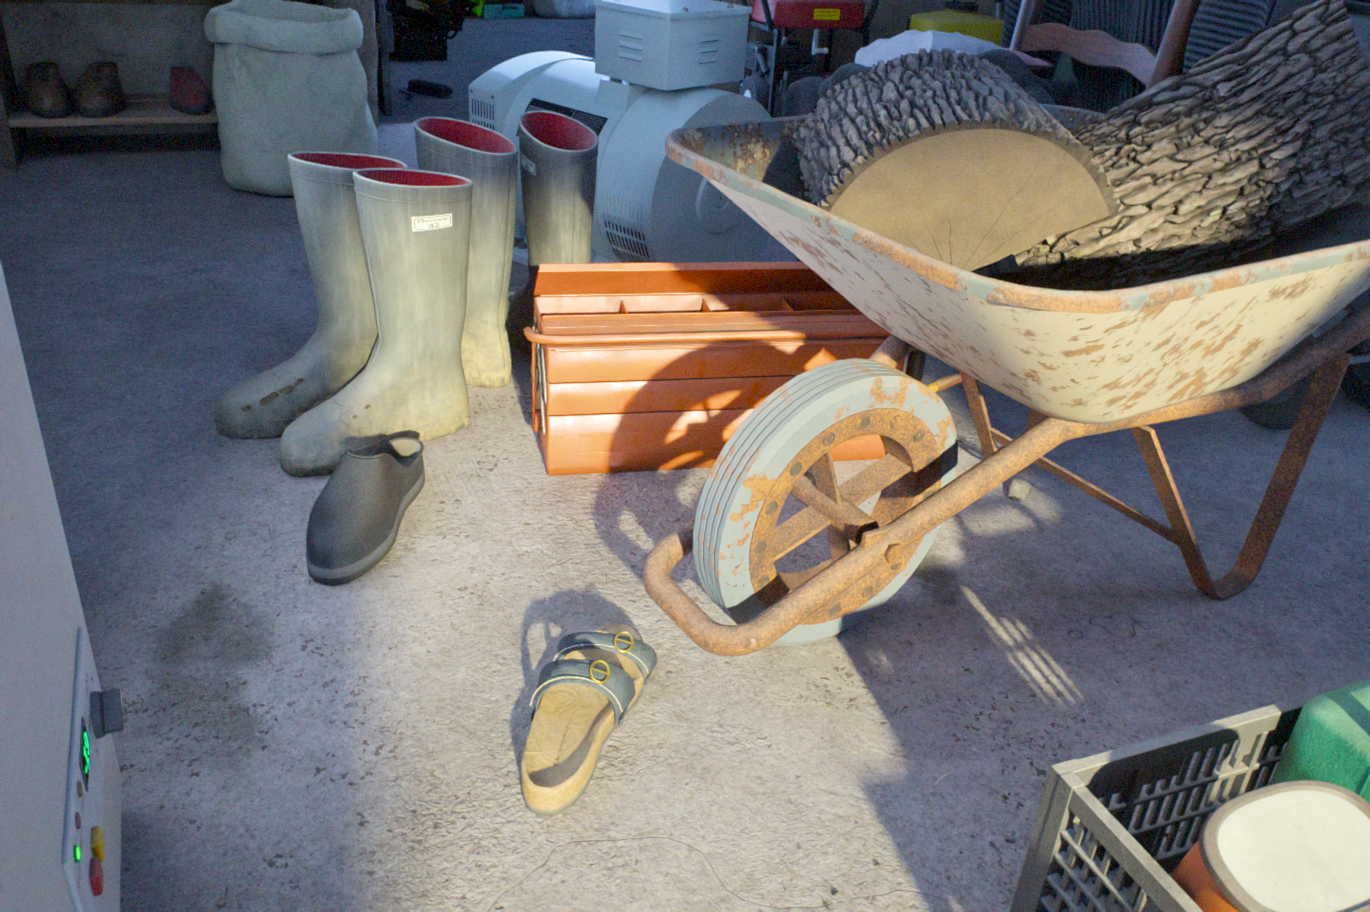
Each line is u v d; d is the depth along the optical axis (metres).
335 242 1.607
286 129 2.673
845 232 1.001
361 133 2.756
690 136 1.296
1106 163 1.290
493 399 1.849
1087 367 1.018
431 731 1.159
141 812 1.042
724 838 1.058
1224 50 1.228
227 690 1.195
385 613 1.328
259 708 1.173
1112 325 0.934
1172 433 1.898
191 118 2.938
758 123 1.357
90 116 2.846
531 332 1.577
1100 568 1.513
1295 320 1.162
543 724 1.146
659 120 2.122
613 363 1.574
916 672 1.294
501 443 1.717
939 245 1.131
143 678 1.203
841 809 1.100
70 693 0.825
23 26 2.979
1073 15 1.999
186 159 3.005
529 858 1.023
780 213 1.137
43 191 2.679
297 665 1.237
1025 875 0.965
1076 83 1.868
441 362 1.659
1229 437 1.898
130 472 1.573
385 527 1.415
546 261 1.846
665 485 1.636
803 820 1.084
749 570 1.198
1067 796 0.898
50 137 3.114
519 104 2.331
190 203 2.669
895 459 1.308
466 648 1.281
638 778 1.119
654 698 1.225
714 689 1.245
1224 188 1.242
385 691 1.209
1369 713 0.951
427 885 0.990
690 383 1.614
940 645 1.342
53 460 1.589
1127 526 1.616
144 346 1.945
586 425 1.610
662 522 1.545
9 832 0.582
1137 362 1.039
